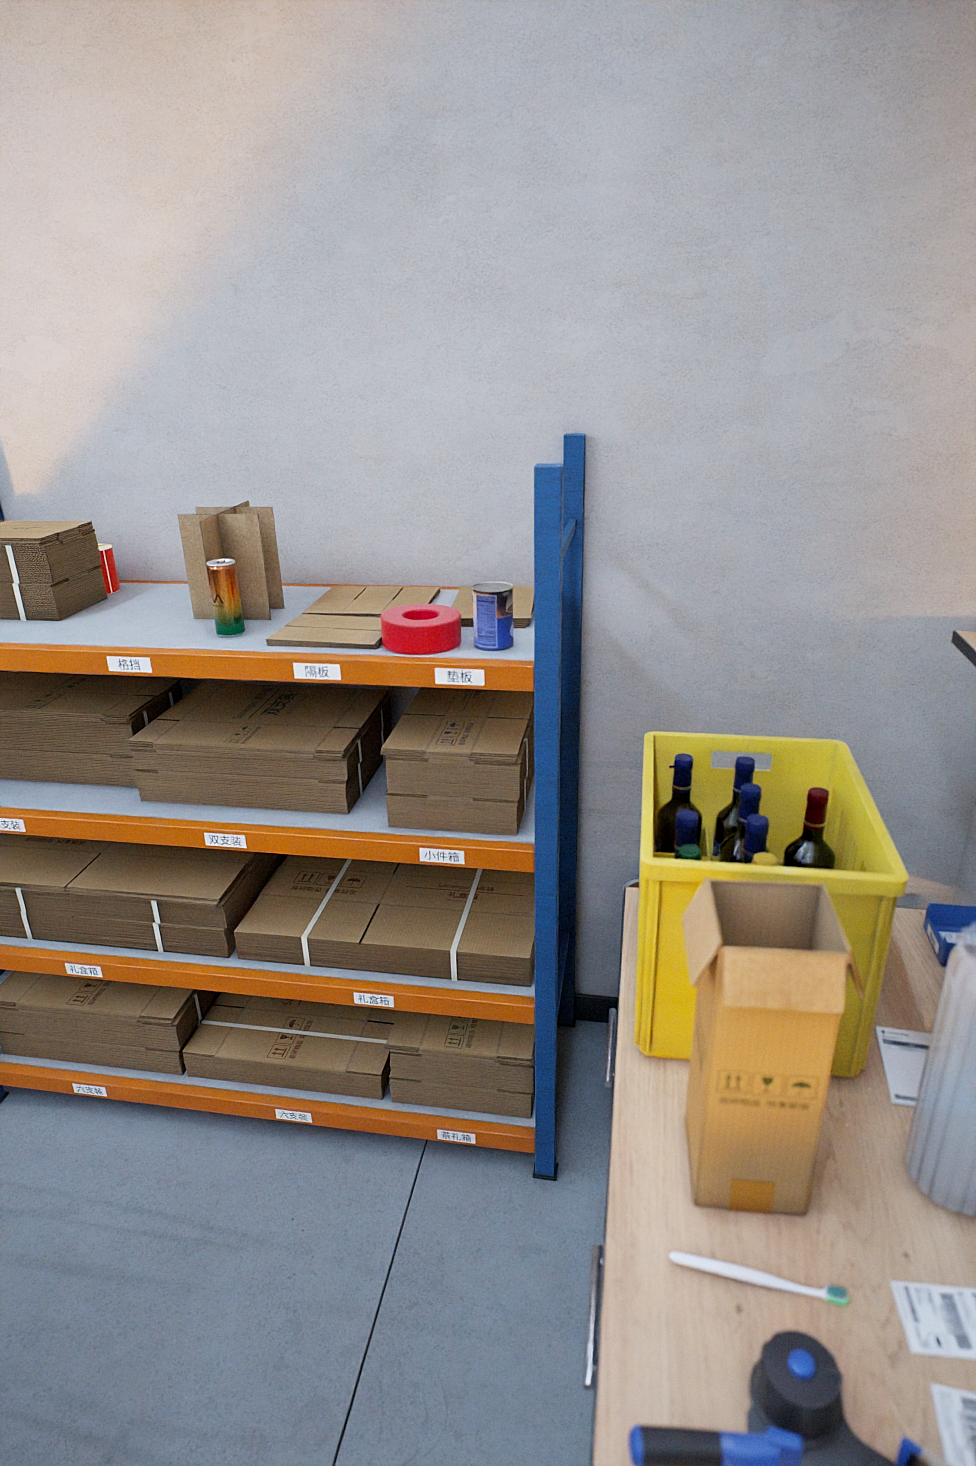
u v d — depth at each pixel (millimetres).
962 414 1779
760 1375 840
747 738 1456
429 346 1903
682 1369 879
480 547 2059
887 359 1763
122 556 2228
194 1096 2176
